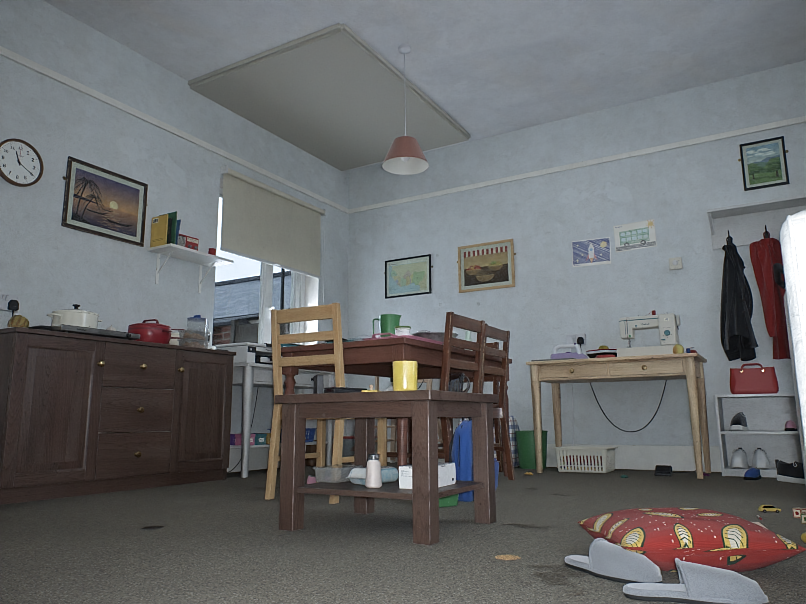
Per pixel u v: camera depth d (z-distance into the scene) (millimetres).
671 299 4634
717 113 4673
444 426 3196
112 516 2511
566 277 5053
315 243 5721
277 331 3169
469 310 5434
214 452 3955
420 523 1909
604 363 4274
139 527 2246
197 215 4592
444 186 5750
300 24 3990
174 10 3844
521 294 5220
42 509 2728
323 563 1660
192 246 4388
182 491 3380
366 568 1600
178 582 1477
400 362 2099
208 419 3940
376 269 5984
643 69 4538
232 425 4680
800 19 3980
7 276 3413
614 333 4799
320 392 2269
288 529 2148
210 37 4117
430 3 3798
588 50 4297
